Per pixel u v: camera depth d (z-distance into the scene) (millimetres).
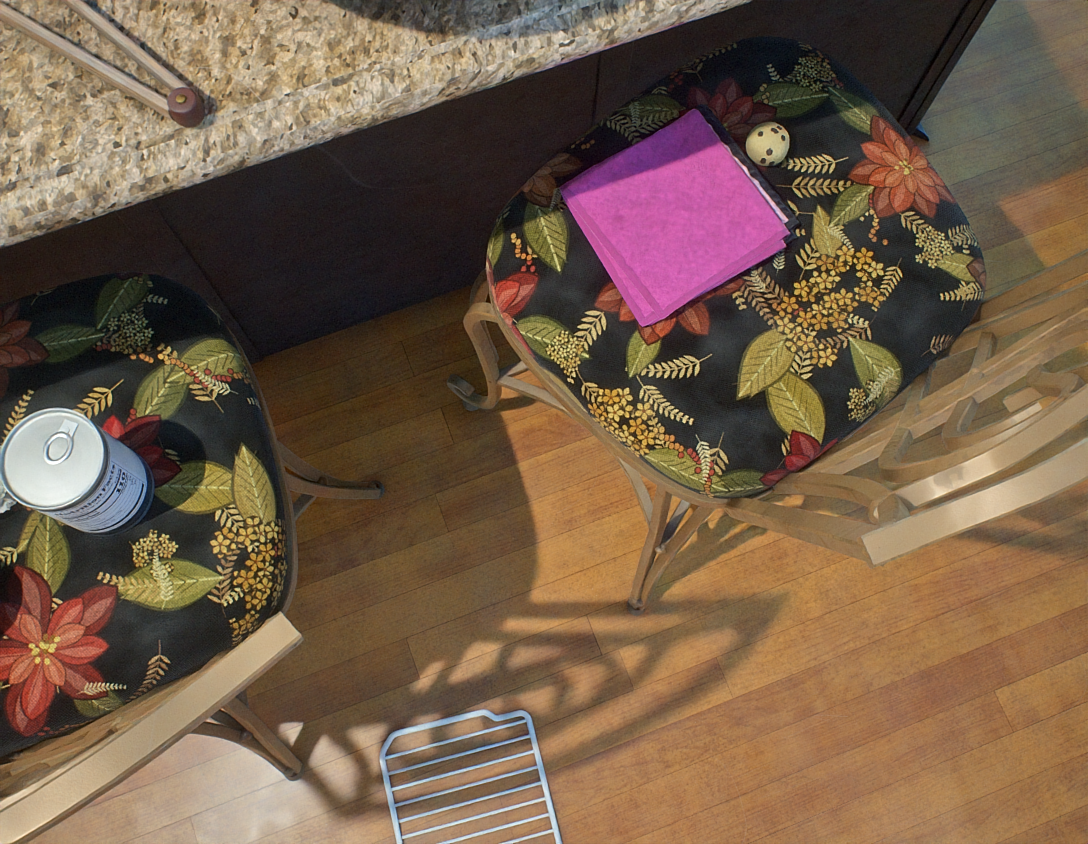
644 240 949
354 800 1426
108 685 872
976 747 1453
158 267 1249
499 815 1423
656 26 710
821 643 1487
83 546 892
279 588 917
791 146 998
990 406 1581
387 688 1464
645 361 942
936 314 961
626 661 1478
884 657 1483
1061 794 1438
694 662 1478
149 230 1163
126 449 863
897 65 1468
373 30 682
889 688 1472
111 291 959
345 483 1431
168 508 901
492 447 1555
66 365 934
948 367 1596
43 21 681
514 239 978
